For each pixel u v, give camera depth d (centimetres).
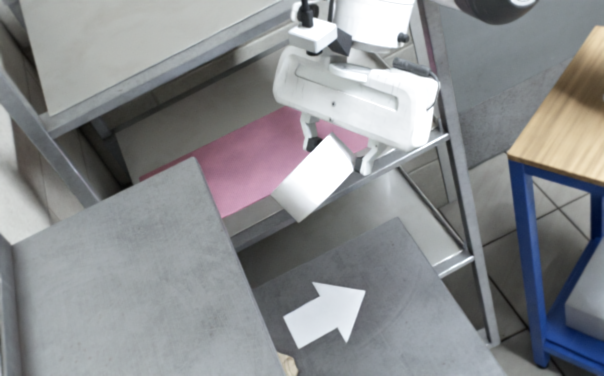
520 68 219.1
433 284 114.5
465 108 221.6
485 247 219.3
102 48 108.6
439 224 164.3
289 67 85.0
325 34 71.3
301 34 71.3
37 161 123.6
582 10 213.1
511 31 208.6
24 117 96.2
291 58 84.3
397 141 77.9
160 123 156.2
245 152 141.6
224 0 107.5
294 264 168.9
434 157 218.0
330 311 116.7
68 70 107.3
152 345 74.8
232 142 144.7
